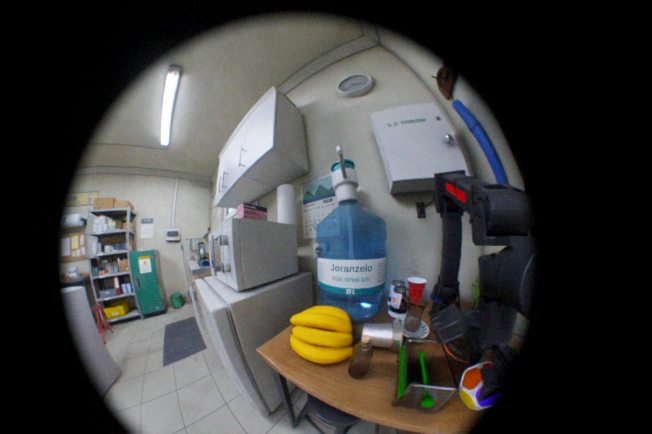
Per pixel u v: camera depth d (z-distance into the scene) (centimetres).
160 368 42.5
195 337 97.5
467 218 20.0
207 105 56.6
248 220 40.0
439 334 7.8
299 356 22.9
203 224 218.4
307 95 52.6
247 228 39.8
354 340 25.9
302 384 15.7
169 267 161.0
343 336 21.3
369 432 21.1
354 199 36.9
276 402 42.4
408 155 24.6
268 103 40.6
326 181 59.4
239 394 49.3
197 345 86.5
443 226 19.6
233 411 35.9
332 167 38.7
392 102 24.6
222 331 28.0
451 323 6.8
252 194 89.9
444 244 19.7
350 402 10.9
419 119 16.3
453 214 15.3
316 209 65.8
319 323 24.7
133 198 86.7
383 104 28.0
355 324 32.6
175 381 39.8
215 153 143.2
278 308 47.3
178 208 168.2
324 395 13.1
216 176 199.6
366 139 41.1
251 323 36.6
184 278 186.5
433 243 32.2
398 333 17.7
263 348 25.4
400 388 8.5
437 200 18.4
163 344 69.1
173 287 165.8
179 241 177.4
